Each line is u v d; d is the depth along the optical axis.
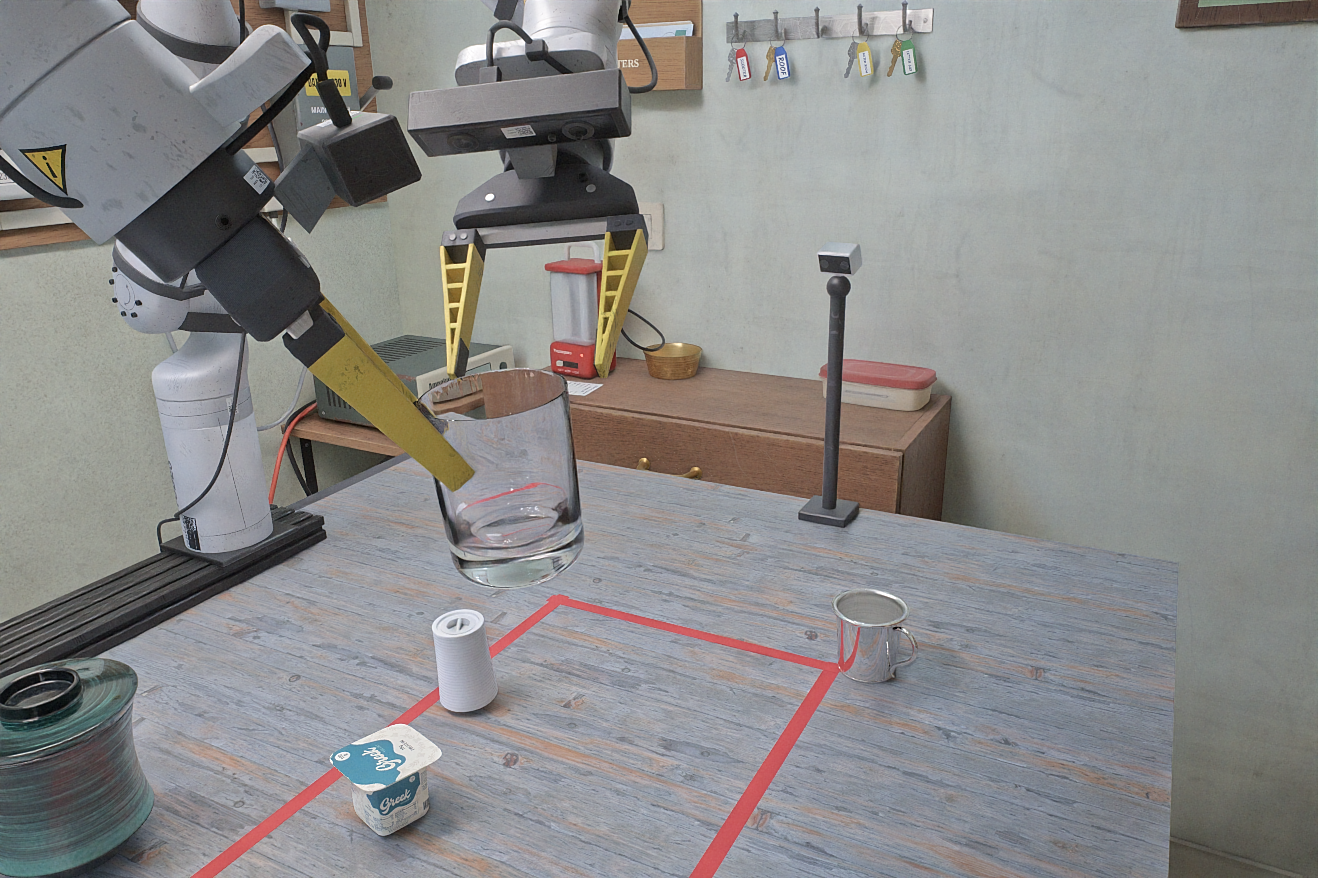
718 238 1.764
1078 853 0.651
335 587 1.038
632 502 1.244
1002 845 0.660
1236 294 1.398
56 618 0.925
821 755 0.754
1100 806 0.694
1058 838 0.665
